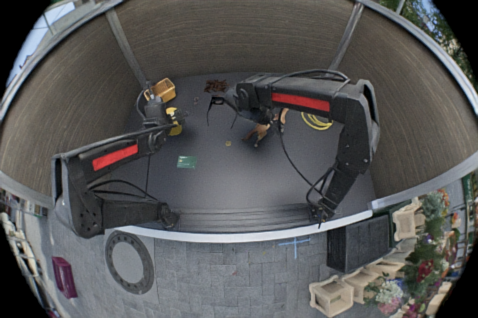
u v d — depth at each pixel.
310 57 0.715
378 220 0.866
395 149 0.404
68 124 0.281
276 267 1.016
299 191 0.546
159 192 0.536
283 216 0.472
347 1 0.306
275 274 0.989
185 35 0.566
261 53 0.717
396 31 0.197
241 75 0.829
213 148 0.618
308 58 0.724
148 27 0.458
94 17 0.193
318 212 0.378
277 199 0.534
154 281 0.905
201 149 0.616
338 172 0.241
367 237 0.814
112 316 0.550
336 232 0.986
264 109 0.384
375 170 0.536
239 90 0.300
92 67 0.338
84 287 0.621
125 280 0.852
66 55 0.163
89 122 0.401
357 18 0.363
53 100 0.179
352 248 0.798
